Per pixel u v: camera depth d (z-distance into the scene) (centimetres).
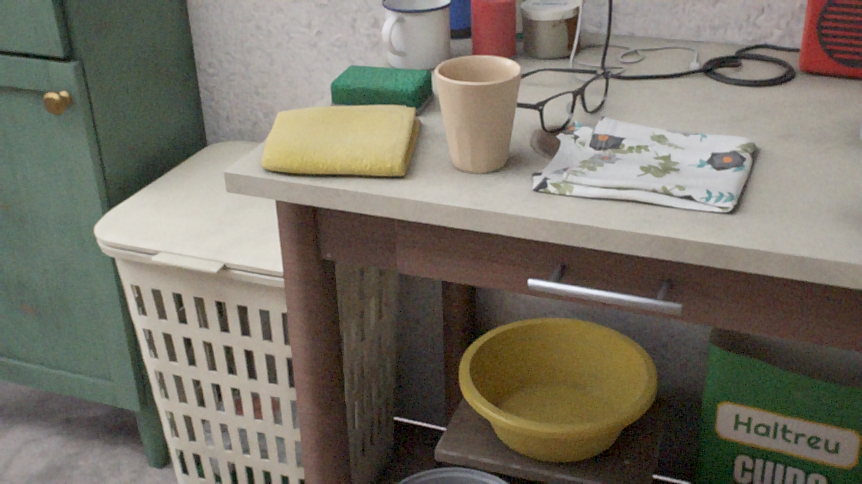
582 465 145.8
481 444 150.3
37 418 195.0
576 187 99.9
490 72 106.6
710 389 147.2
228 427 156.3
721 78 126.7
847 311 91.6
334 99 121.4
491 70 106.5
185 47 170.0
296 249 112.8
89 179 155.0
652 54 137.1
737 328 96.2
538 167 106.2
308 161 104.7
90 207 157.4
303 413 123.3
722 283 94.8
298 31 163.9
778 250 89.5
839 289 91.0
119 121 157.2
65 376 176.4
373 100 120.1
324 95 167.3
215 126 177.9
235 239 140.6
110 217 148.1
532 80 129.5
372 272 172.8
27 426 193.0
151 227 144.5
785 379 140.7
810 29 125.4
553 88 126.8
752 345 153.2
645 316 163.6
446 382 173.5
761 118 116.2
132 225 145.3
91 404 198.3
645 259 96.5
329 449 124.3
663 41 141.9
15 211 164.6
